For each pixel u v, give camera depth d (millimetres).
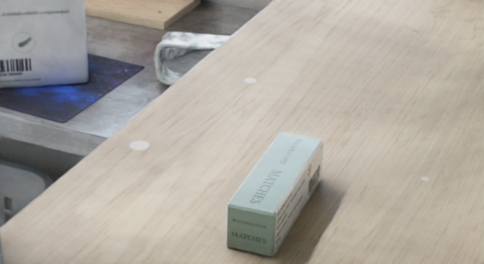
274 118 678
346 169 622
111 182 604
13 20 1745
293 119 677
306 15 835
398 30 811
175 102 696
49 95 1779
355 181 610
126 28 2046
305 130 664
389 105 697
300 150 587
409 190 602
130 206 582
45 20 1754
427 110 692
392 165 627
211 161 627
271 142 649
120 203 584
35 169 2427
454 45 788
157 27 2043
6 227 561
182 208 581
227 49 774
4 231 558
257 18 828
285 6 852
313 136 657
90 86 1813
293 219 565
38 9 1744
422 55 770
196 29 2048
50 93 1786
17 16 1743
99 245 548
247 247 543
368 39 795
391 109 692
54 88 1804
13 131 1730
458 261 541
